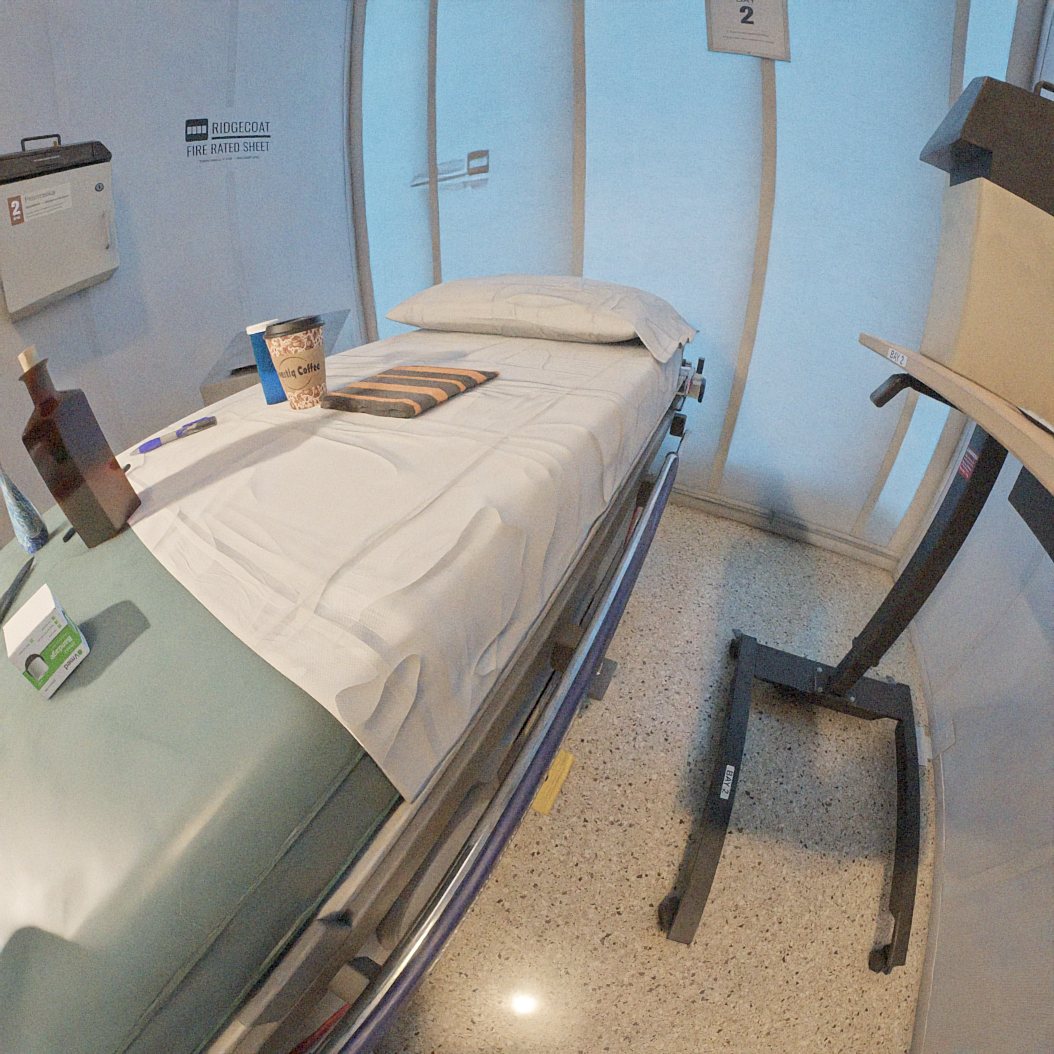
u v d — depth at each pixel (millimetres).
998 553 574
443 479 311
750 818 620
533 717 588
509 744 522
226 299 1035
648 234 994
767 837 582
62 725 120
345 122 1012
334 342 916
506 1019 357
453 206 1174
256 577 222
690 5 390
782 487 1258
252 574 224
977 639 595
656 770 726
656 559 1243
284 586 217
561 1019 356
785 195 728
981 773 412
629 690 881
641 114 743
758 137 646
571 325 697
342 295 1480
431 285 1416
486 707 311
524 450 346
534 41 646
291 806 142
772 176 708
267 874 124
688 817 641
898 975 247
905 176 475
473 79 807
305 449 369
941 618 788
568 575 427
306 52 634
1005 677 450
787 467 1211
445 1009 367
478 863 206
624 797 686
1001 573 550
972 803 395
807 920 426
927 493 962
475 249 1254
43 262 344
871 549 1172
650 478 681
